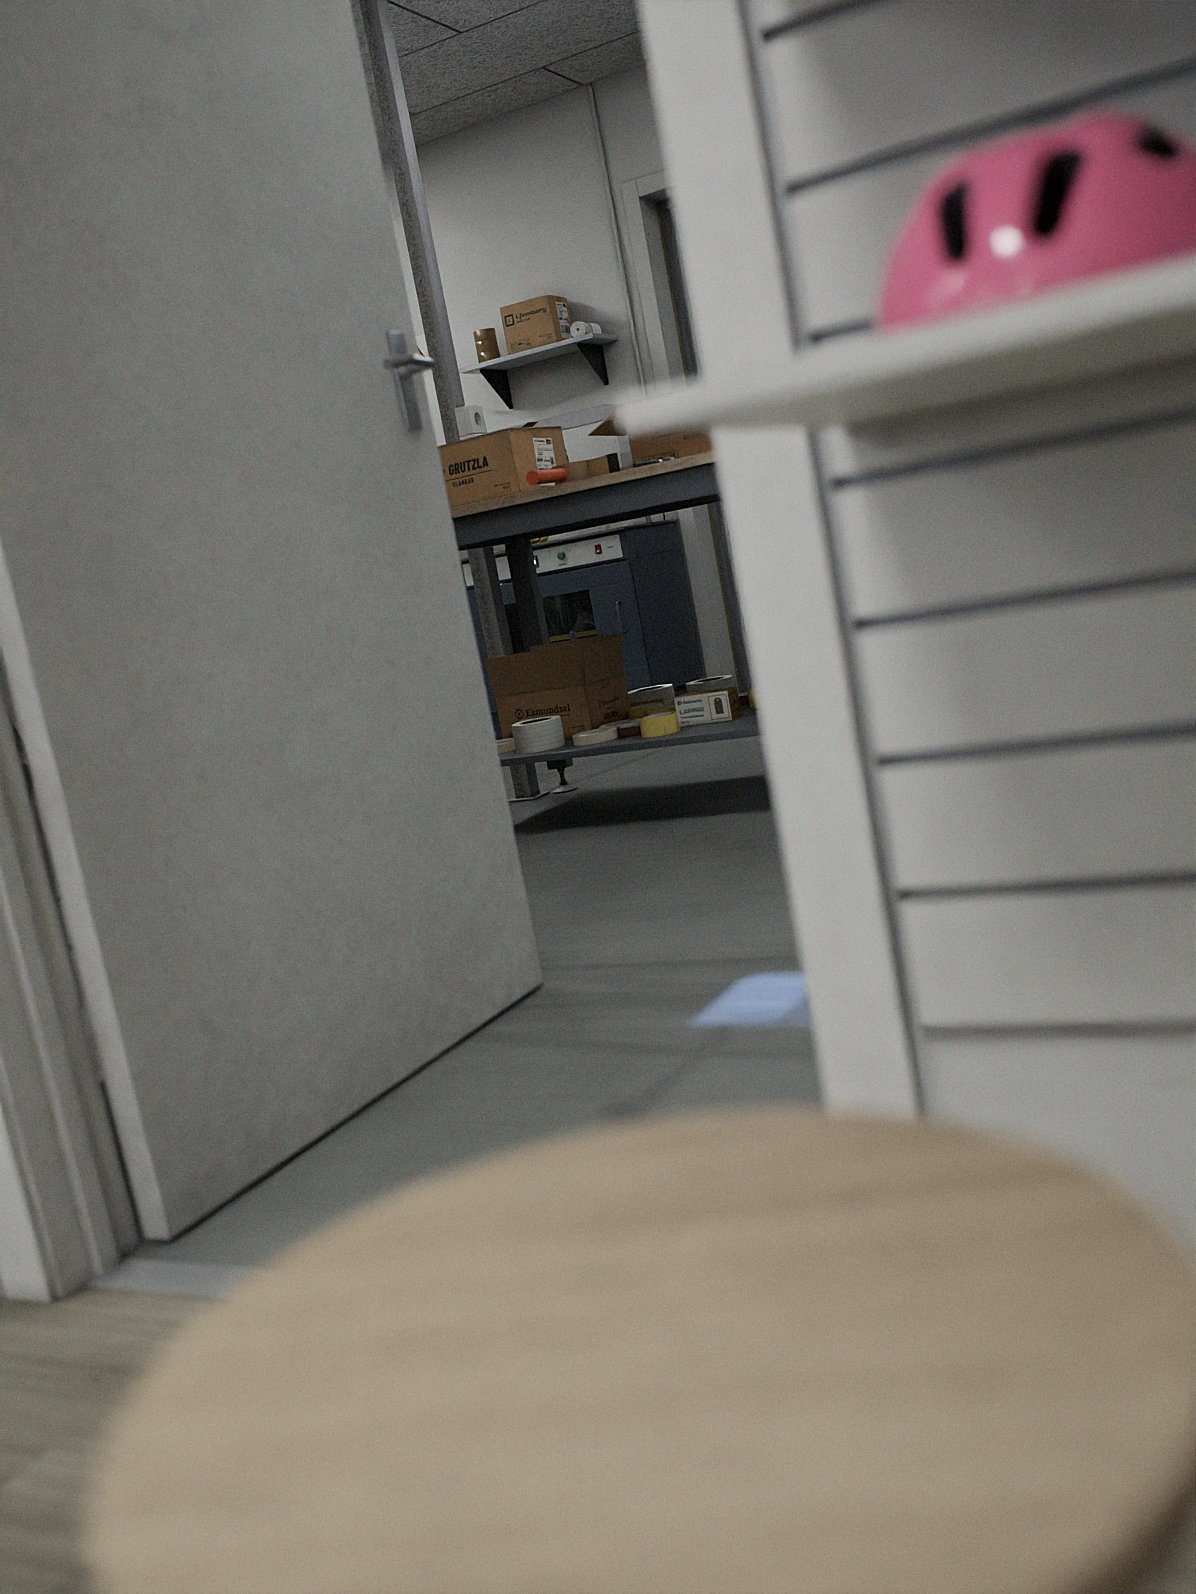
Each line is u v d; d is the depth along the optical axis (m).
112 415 1.777
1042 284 0.684
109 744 1.725
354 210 2.254
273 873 1.953
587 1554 0.340
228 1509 0.384
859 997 1.137
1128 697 0.998
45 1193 1.642
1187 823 0.998
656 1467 0.367
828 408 0.821
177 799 1.812
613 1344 0.428
